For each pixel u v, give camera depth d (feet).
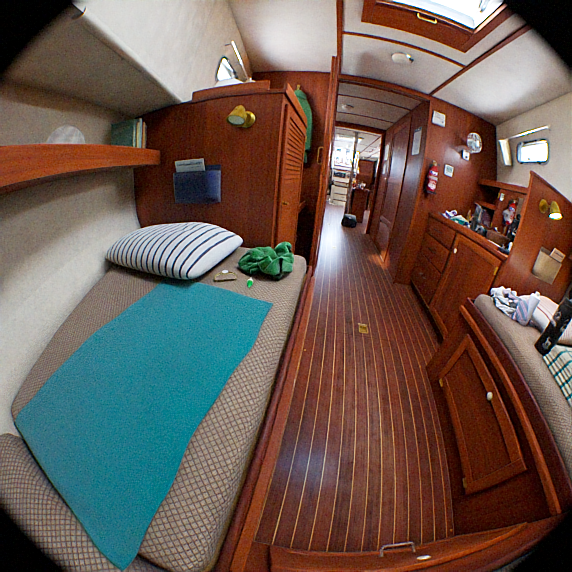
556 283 1.960
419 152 4.894
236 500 0.753
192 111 2.150
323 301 5.478
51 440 0.463
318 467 2.122
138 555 0.275
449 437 2.135
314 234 5.060
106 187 2.079
